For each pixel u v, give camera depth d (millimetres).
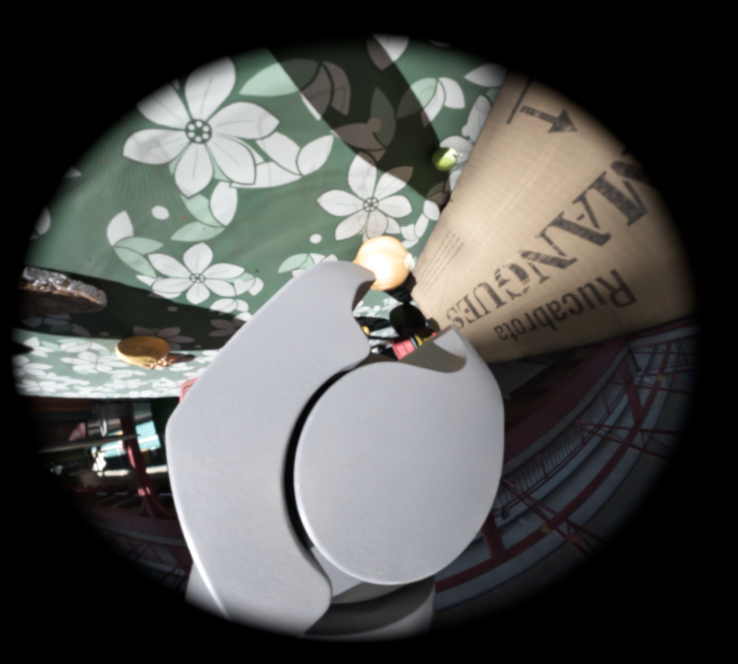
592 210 50
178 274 124
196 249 113
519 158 68
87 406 672
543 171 61
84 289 66
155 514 1881
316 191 110
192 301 164
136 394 320
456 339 73
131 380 245
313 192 110
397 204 147
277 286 209
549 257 92
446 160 92
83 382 156
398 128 73
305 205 120
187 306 167
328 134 70
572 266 79
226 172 71
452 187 136
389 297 378
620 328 61
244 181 82
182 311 169
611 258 53
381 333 714
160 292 129
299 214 126
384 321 554
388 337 866
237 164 69
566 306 95
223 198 86
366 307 388
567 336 101
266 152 69
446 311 248
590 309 78
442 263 211
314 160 85
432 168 111
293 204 115
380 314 472
